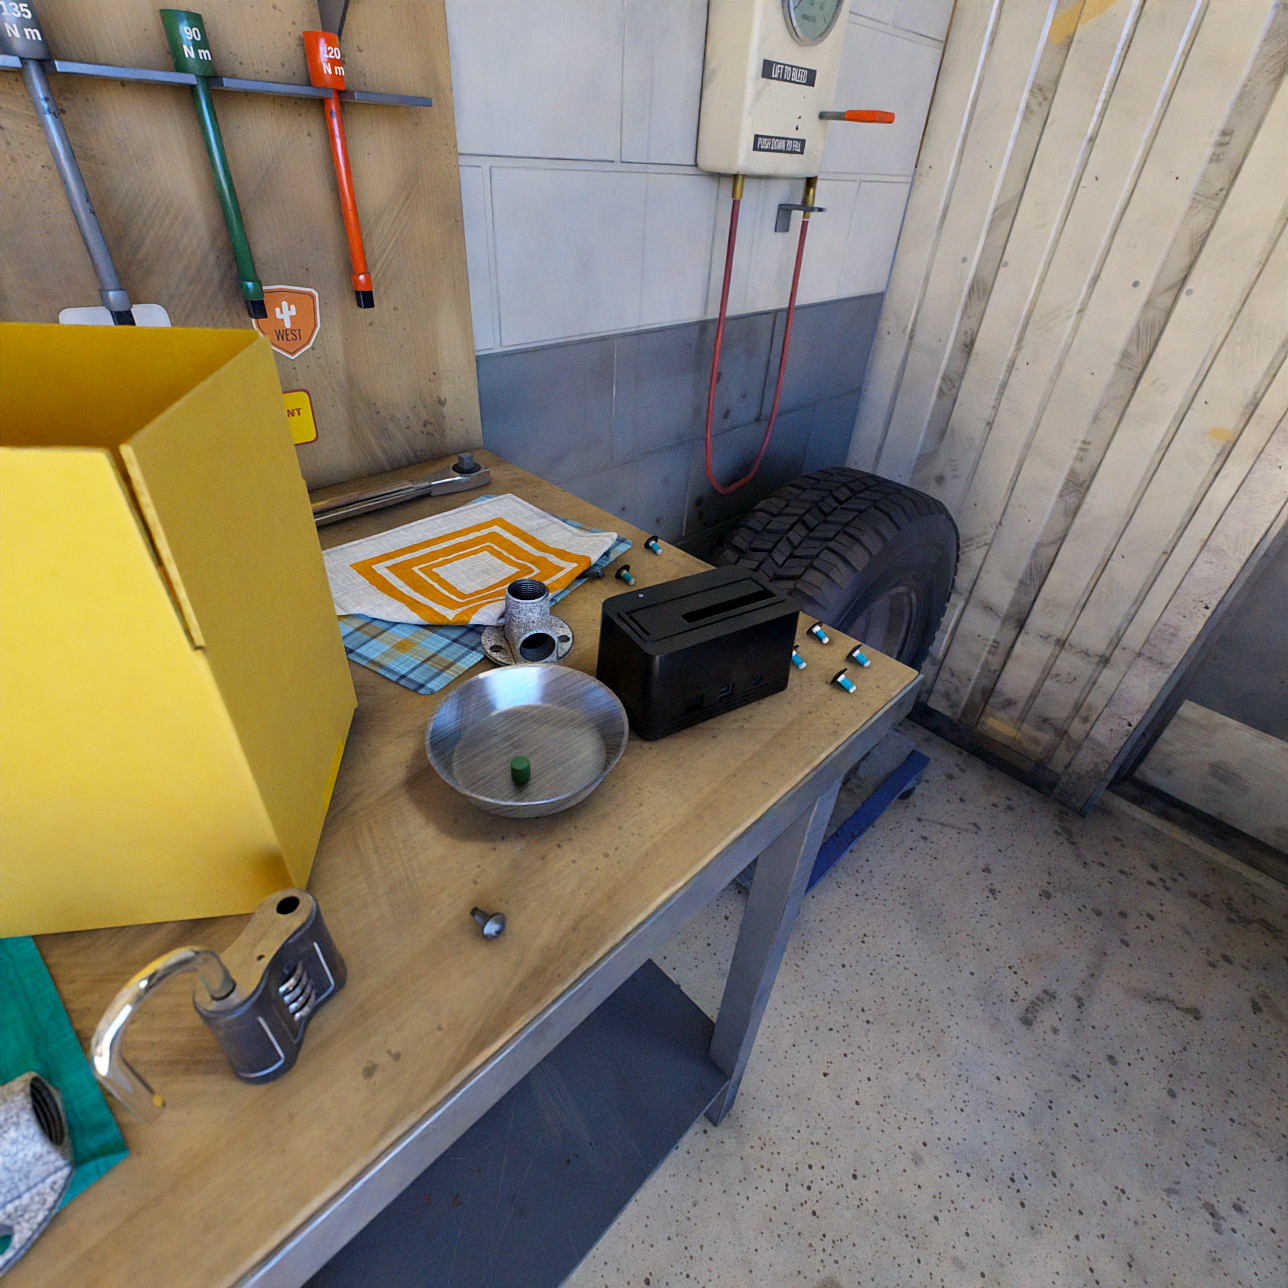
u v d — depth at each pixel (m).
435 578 0.595
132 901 0.318
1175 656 1.327
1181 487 1.221
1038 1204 0.988
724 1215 0.958
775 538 1.041
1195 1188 1.014
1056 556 1.416
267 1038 0.264
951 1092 1.102
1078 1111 1.089
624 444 1.098
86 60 0.480
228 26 0.523
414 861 0.367
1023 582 1.488
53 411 0.331
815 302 1.296
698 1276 0.905
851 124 1.134
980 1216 0.973
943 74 1.236
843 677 0.503
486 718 0.441
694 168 0.951
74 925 0.321
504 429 0.920
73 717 0.253
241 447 0.287
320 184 0.612
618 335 0.991
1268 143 0.992
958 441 1.468
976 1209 0.979
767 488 1.472
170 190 0.542
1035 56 1.137
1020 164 1.212
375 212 0.654
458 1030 0.298
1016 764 1.660
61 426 0.335
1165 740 1.587
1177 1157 1.045
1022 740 1.630
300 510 0.360
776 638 0.462
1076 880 1.448
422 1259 0.770
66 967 0.311
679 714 0.448
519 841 0.381
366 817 0.388
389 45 0.601
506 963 0.324
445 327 0.755
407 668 0.495
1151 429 1.219
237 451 0.282
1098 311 1.207
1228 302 1.085
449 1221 0.799
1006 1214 0.977
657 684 0.423
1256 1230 0.977
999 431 1.401
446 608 0.541
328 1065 0.285
